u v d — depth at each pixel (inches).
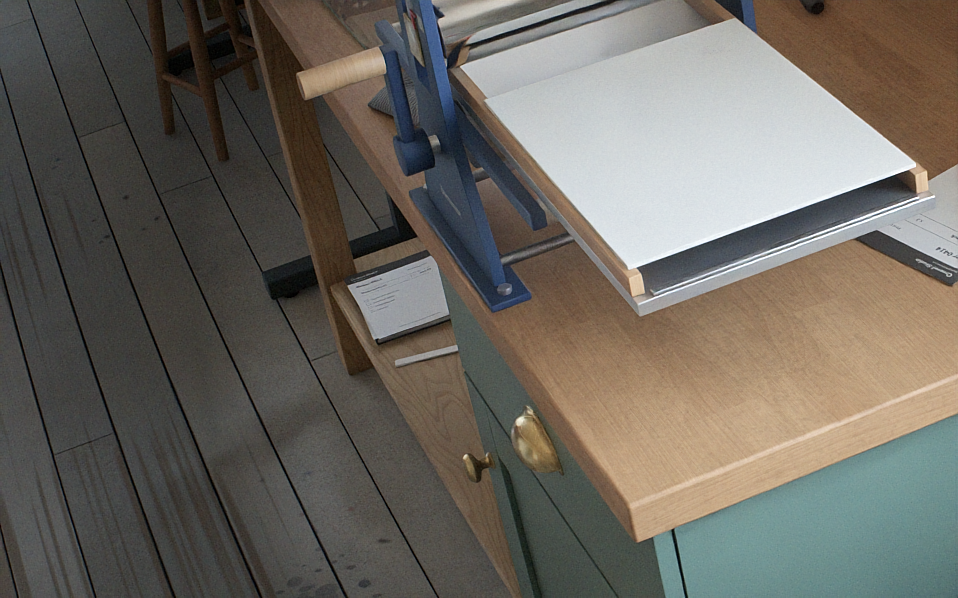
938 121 82.03
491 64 75.92
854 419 66.18
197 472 126.86
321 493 123.91
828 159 65.55
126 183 161.23
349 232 150.62
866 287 72.41
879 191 65.27
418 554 118.15
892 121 82.40
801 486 67.41
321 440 128.63
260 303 143.42
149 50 183.09
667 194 64.69
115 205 158.27
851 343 69.61
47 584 118.35
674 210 63.81
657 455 65.38
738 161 66.02
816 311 71.45
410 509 121.83
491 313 73.36
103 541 121.55
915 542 71.07
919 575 71.89
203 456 128.28
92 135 169.47
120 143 167.51
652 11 78.33
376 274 130.25
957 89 84.16
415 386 120.20
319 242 129.08
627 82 71.54
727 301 72.52
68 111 174.26
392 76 72.47
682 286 61.64
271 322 141.13
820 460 66.24
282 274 142.62
